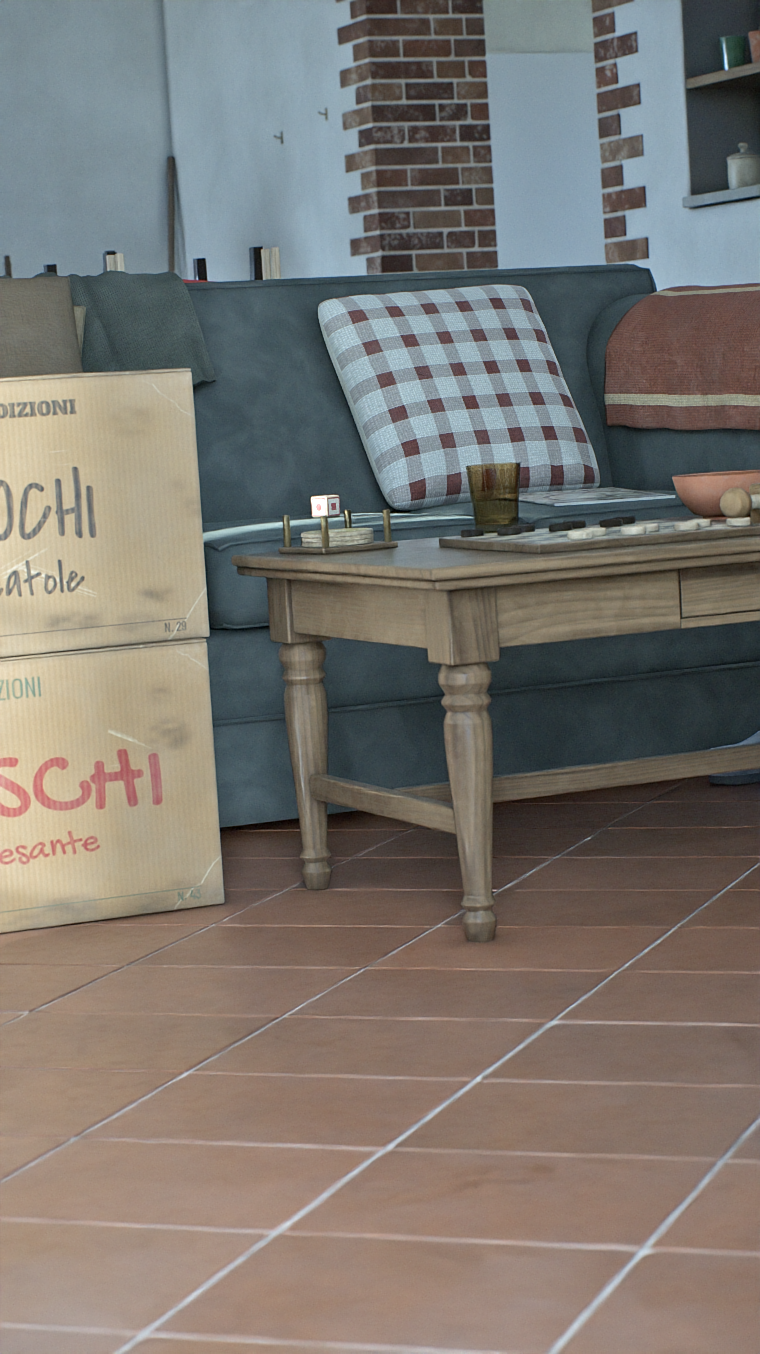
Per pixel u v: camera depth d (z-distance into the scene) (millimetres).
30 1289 2196
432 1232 2279
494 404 5104
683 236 8335
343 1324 2067
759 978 3152
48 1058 2976
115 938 3630
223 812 4395
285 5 10726
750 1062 2772
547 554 3458
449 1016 3056
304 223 10762
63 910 3740
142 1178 2492
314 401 5168
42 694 3709
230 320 5142
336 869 4052
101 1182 2487
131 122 11821
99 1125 2692
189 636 3798
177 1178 2486
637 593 3497
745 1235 2218
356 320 5110
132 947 3561
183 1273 2212
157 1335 2073
